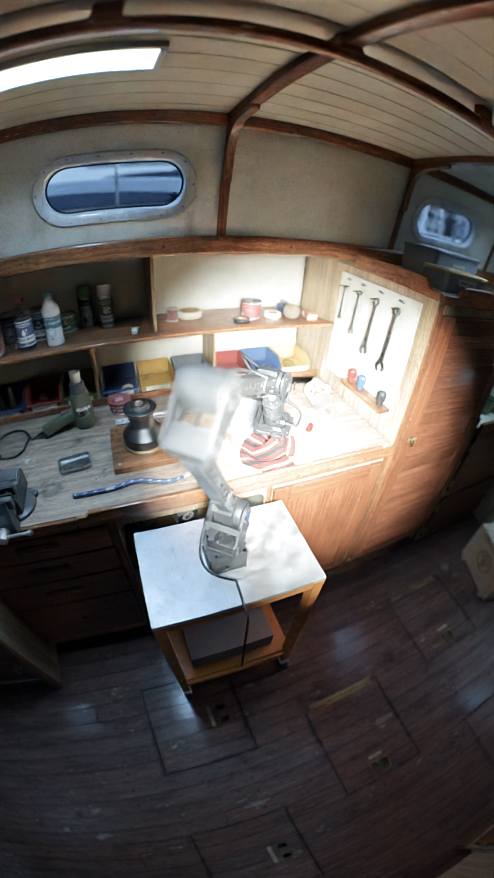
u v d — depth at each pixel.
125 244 0.857
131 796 0.840
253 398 1.329
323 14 0.203
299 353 1.665
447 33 0.168
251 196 0.891
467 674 1.275
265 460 1.060
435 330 0.922
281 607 1.581
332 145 0.819
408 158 0.888
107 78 0.387
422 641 1.435
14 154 0.545
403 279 0.968
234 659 1.174
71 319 1.155
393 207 1.045
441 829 0.686
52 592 1.040
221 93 0.537
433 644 1.418
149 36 0.260
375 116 0.602
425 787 0.874
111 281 1.211
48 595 0.991
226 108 0.632
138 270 1.227
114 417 1.217
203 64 0.390
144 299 1.311
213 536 0.807
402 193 1.007
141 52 0.299
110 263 1.166
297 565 0.872
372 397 1.217
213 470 0.560
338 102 0.554
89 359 1.372
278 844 0.758
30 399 1.242
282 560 0.882
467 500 1.882
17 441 1.070
